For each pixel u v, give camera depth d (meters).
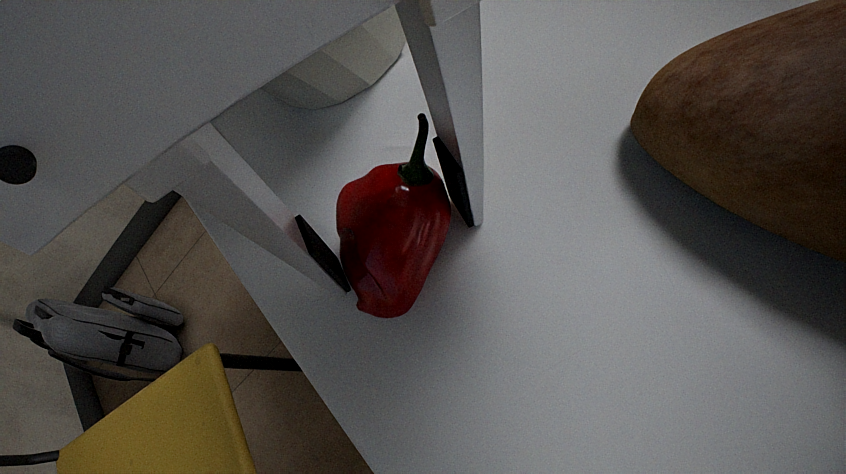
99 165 0.064
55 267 1.353
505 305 0.136
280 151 0.205
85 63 0.050
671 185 0.115
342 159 0.185
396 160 0.170
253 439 1.066
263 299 0.191
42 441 1.153
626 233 0.120
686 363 0.105
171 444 0.574
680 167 0.104
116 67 0.052
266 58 0.058
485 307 0.140
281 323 0.183
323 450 0.960
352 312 0.166
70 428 1.263
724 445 0.098
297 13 0.053
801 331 0.095
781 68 0.083
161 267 1.406
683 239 0.111
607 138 0.128
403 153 0.169
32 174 0.059
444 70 0.085
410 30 0.088
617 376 0.114
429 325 0.149
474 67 0.086
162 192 0.088
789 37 0.084
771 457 0.093
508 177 0.144
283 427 1.028
